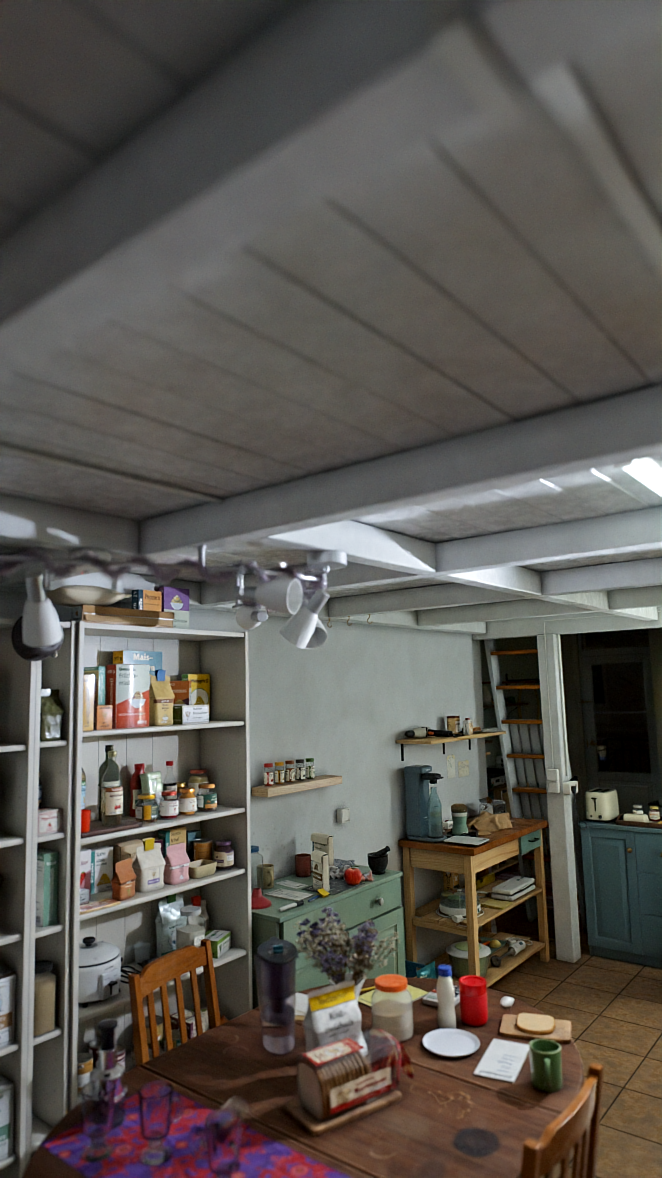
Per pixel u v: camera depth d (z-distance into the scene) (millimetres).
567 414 1275
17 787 2309
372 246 800
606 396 1237
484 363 1098
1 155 644
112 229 628
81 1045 2604
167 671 3090
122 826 2532
